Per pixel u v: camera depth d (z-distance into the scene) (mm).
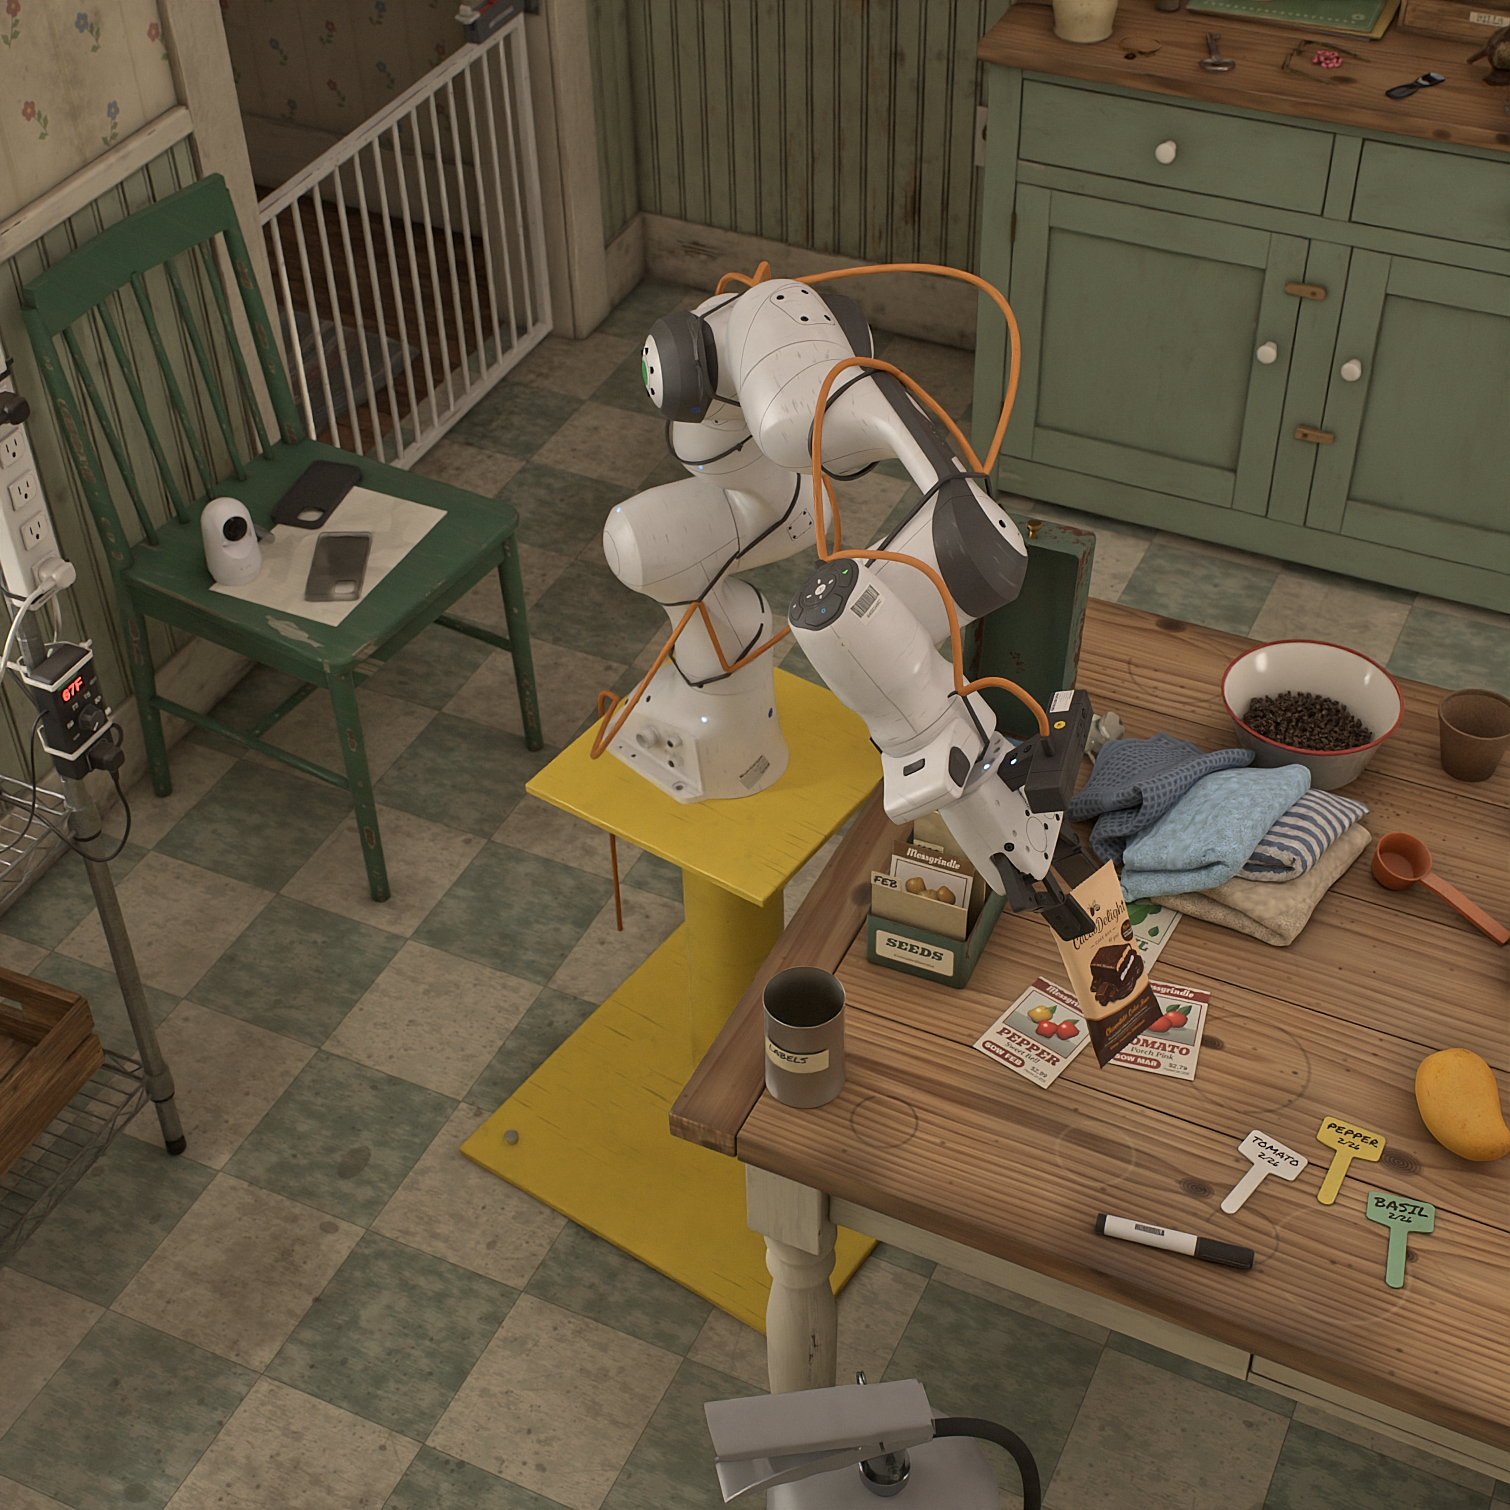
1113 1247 1984
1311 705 2506
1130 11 3652
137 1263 2903
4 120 2973
